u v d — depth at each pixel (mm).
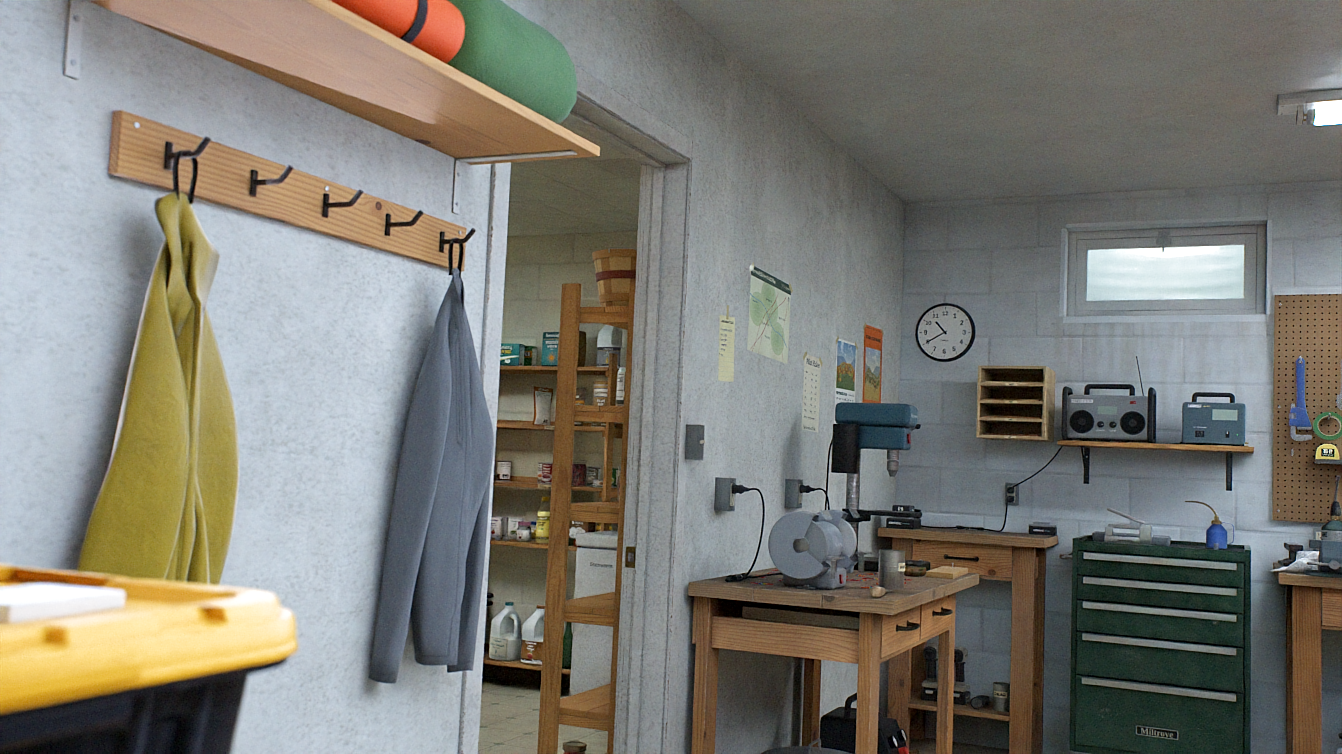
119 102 1753
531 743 5138
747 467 4010
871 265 5342
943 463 5689
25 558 1627
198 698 843
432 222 2395
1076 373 5479
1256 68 3807
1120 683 4819
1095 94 4117
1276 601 5083
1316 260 5127
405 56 1867
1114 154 4854
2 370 1593
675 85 3464
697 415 3632
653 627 3467
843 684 5023
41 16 1641
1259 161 4875
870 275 5330
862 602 3318
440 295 2453
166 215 1744
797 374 4458
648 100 3307
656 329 3531
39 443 1643
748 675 4038
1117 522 5359
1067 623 5408
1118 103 4204
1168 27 3495
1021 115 4385
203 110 1892
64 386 1676
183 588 940
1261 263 5297
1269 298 5186
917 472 5736
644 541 3488
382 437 2292
